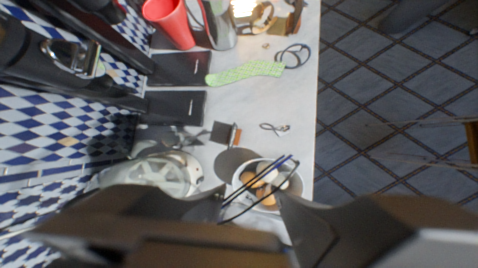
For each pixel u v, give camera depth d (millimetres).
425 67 1019
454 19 1025
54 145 199
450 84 981
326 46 1159
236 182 230
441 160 855
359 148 1029
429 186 932
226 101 303
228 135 271
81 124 229
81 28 187
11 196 166
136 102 280
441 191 918
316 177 1054
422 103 995
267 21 287
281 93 285
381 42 1091
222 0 211
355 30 1135
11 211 167
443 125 959
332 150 1057
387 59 1069
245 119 291
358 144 1033
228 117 298
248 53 308
